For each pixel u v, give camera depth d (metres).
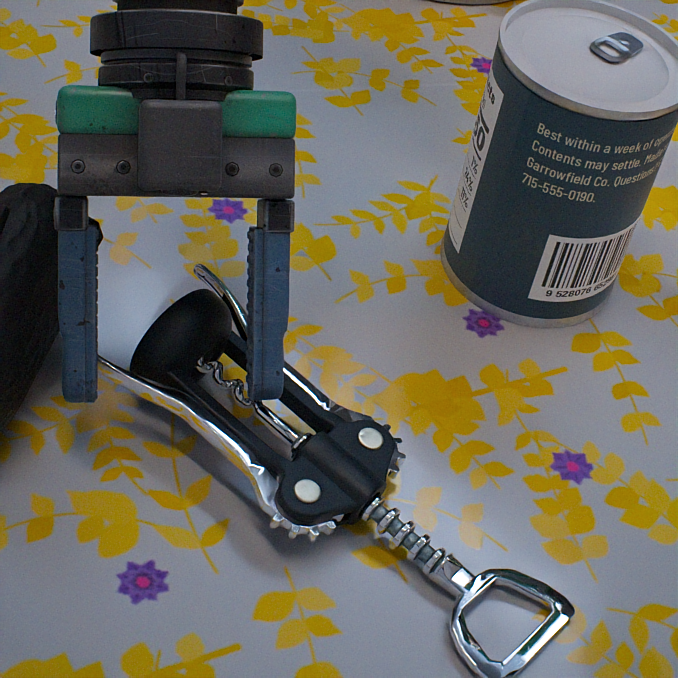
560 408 0.523
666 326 0.570
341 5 0.709
